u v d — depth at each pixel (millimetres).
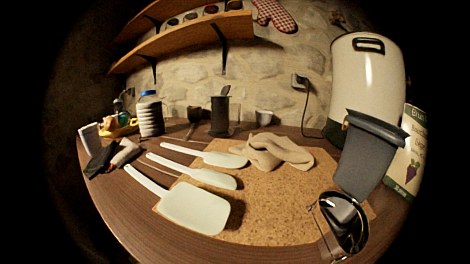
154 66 574
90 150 153
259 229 96
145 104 295
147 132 326
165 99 653
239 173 197
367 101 144
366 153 82
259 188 161
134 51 362
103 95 562
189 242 77
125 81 686
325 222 63
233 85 540
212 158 223
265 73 485
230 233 92
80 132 117
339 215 61
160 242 67
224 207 112
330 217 63
